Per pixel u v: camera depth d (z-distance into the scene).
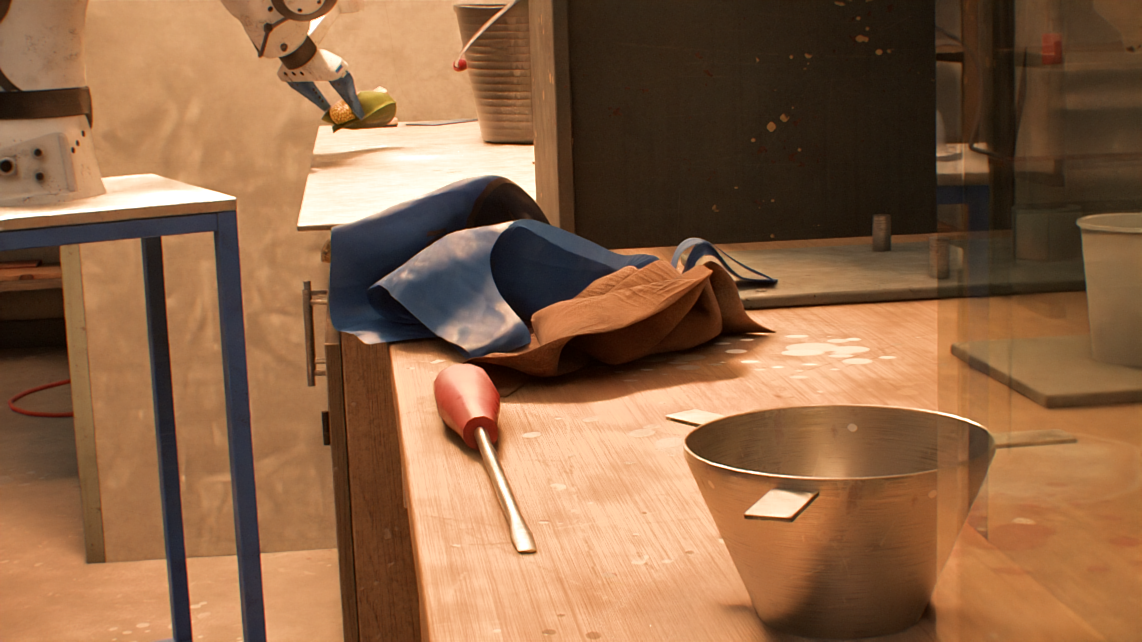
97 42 3.601
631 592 0.698
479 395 0.948
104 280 3.678
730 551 0.652
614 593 0.697
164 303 2.616
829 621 0.633
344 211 2.053
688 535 0.769
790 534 0.617
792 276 1.400
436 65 3.694
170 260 3.689
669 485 0.850
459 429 0.928
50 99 2.260
